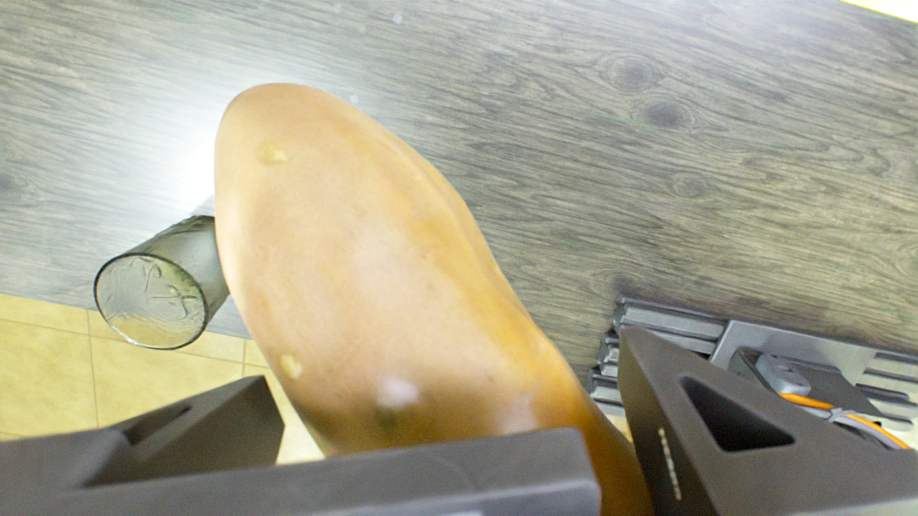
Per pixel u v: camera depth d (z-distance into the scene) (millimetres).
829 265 467
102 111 413
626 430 1691
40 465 60
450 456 55
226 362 1587
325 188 100
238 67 399
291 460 1751
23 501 56
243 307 106
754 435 88
